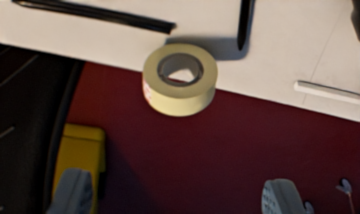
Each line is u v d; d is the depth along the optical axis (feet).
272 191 0.469
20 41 0.746
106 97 5.167
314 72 1.035
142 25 0.778
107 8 0.739
